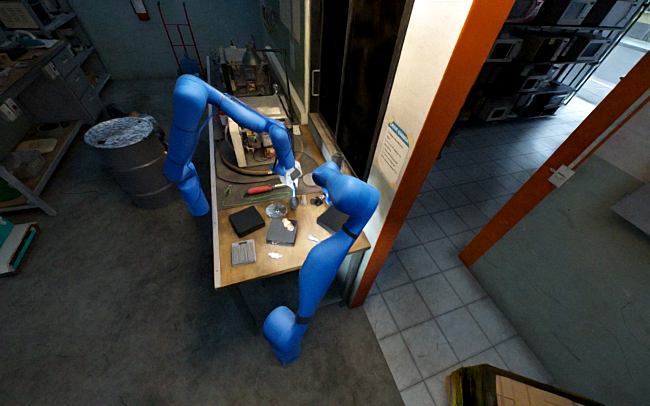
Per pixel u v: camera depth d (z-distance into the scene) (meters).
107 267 1.939
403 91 0.754
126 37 3.840
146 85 4.136
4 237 1.878
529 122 4.476
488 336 1.836
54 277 1.850
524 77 3.724
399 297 1.982
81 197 2.391
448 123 0.729
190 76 0.751
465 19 0.516
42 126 2.684
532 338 1.769
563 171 1.386
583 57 3.751
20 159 2.375
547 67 3.947
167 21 3.864
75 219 2.214
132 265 1.968
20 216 2.185
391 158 0.890
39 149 2.507
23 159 2.383
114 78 4.157
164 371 1.521
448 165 3.314
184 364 1.554
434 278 2.128
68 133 2.791
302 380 1.552
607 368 1.380
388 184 0.949
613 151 1.186
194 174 1.116
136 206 2.375
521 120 4.504
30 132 2.743
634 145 1.118
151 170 2.105
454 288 2.080
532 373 1.693
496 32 0.560
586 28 3.358
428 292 2.034
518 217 1.690
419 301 1.974
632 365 1.276
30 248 1.976
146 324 1.689
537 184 1.535
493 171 3.311
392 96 0.812
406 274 2.130
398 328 1.818
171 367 1.538
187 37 4.088
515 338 1.843
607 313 1.331
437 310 1.937
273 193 1.407
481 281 2.105
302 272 0.606
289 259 1.130
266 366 1.585
